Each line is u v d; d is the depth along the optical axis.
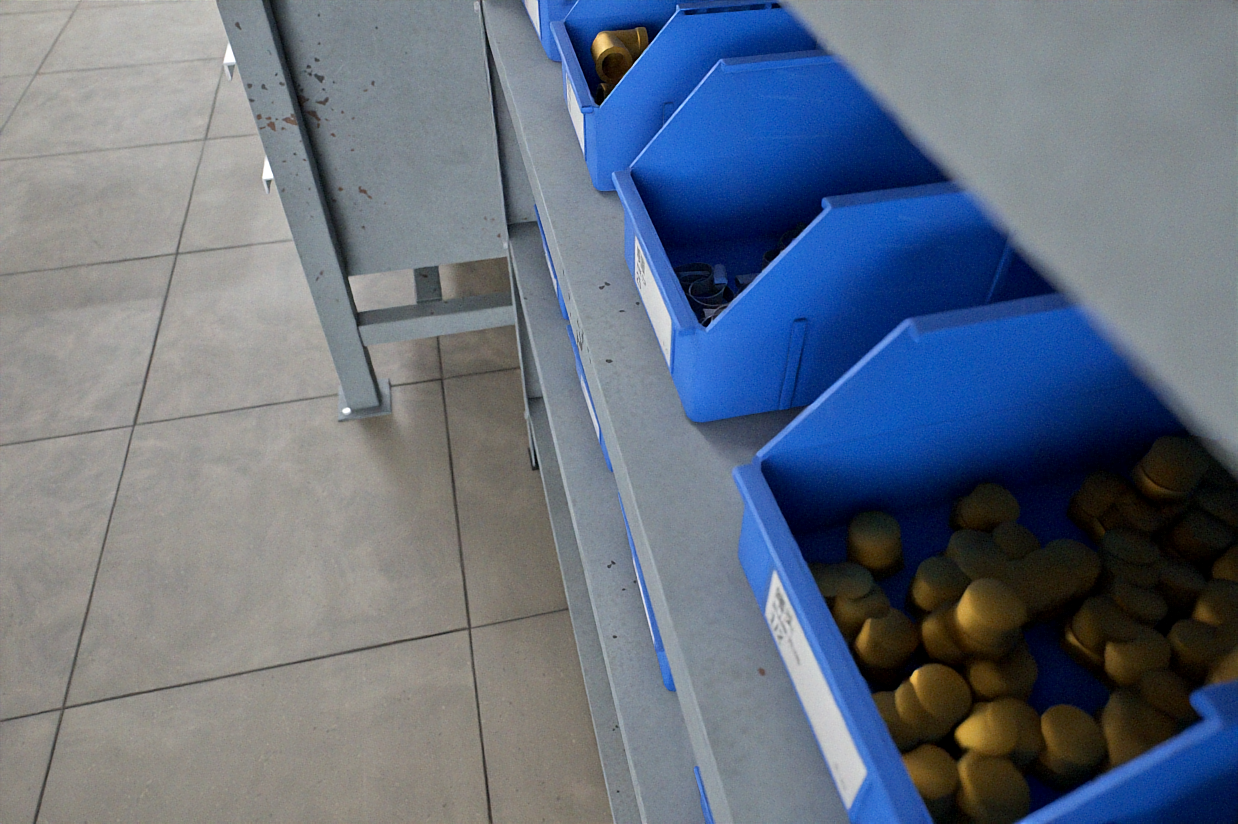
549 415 0.837
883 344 0.297
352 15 1.043
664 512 0.379
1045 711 0.309
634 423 0.418
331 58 1.072
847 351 0.403
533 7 0.739
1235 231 0.065
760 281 0.361
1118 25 0.072
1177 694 0.292
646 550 0.371
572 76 0.559
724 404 0.409
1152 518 0.344
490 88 0.898
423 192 1.227
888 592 0.345
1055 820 0.212
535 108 0.659
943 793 0.267
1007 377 0.326
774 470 0.330
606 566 0.695
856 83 0.471
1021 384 0.332
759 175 0.498
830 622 0.272
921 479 0.360
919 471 0.356
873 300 0.384
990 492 0.354
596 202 0.562
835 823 0.286
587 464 0.773
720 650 0.331
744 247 0.519
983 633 0.291
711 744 0.305
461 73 1.122
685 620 0.340
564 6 0.687
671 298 0.391
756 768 0.299
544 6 0.691
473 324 1.352
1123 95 0.073
